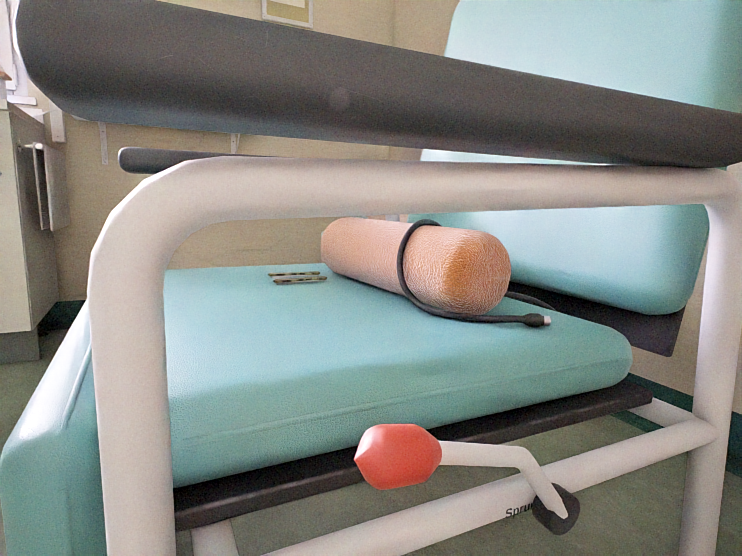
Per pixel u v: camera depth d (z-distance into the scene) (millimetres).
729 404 453
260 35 186
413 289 542
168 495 230
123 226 198
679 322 533
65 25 157
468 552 777
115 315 200
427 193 260
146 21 168
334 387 333
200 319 468
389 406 346
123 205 202
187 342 395
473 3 877
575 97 266
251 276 724
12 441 280
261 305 535
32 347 1592
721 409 453
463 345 408
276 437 308
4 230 1450
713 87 476
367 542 291
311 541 286
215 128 229
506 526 842
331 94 203
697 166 372
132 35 165
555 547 794
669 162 344
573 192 311
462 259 477
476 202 280
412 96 219
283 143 2341
